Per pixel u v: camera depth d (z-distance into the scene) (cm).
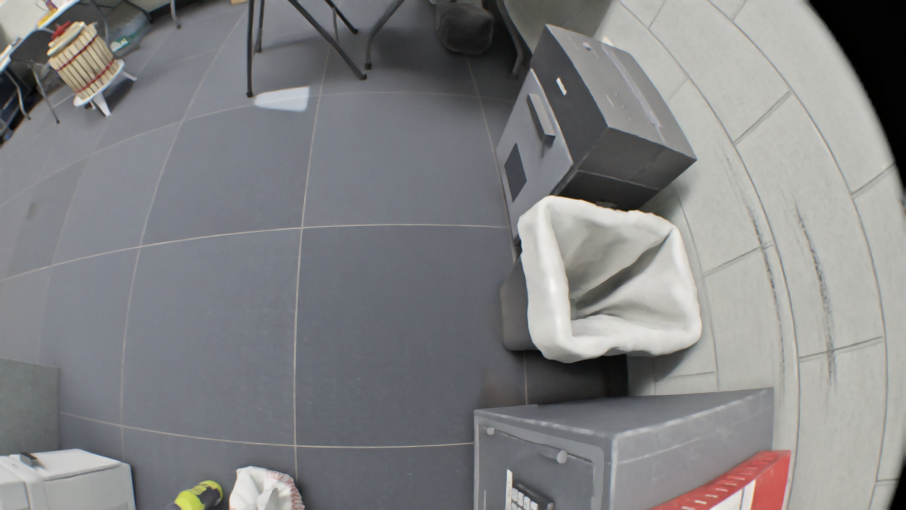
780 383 25.7
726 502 22.7
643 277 60.4
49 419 71.3
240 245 89.0
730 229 36.5
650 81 42.3
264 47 110.7
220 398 80.4
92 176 96.8
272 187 93.0
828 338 15.3
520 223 55.4
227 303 85.5
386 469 77.6
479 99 102.4
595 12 52.3
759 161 24.9
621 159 44.5
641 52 44.1
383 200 92.1
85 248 89.5
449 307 85.9
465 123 99.2
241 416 79.6
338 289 86.5
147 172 95.6
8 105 91.5
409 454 78.5
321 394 81.2
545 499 37.8
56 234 91.3
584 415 44.1
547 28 44.3
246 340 83.6
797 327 22.4
